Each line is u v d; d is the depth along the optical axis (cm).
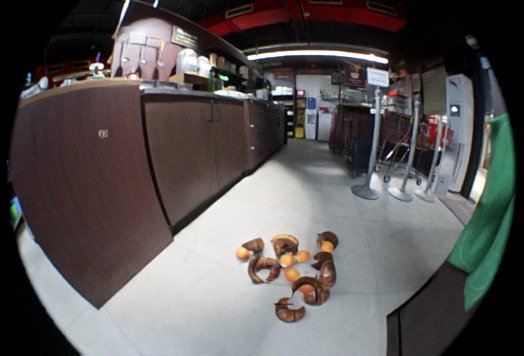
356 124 224.3
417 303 17.7
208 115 97.5
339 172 182.9
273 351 27.2
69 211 22.6
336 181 156.6
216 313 41.3
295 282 49.9
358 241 73.9
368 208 104.0
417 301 18.2
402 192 113.1
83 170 29.1
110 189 41.3
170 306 39.8
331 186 145.5
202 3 173.0
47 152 13.0
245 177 172.1
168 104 64.9
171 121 69.5
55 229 15.0
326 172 183.4
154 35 74.2
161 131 64.7
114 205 43.1
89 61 142.0
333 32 296.5
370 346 19.7
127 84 39.6
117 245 42.4
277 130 260.0
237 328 36.0
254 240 68.9
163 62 96.8
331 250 66.4
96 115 30.7
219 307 44.0
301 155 265.1
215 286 53.5
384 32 200.6
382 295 38.8
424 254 48.2
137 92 45.6
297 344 29.1
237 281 56.9
